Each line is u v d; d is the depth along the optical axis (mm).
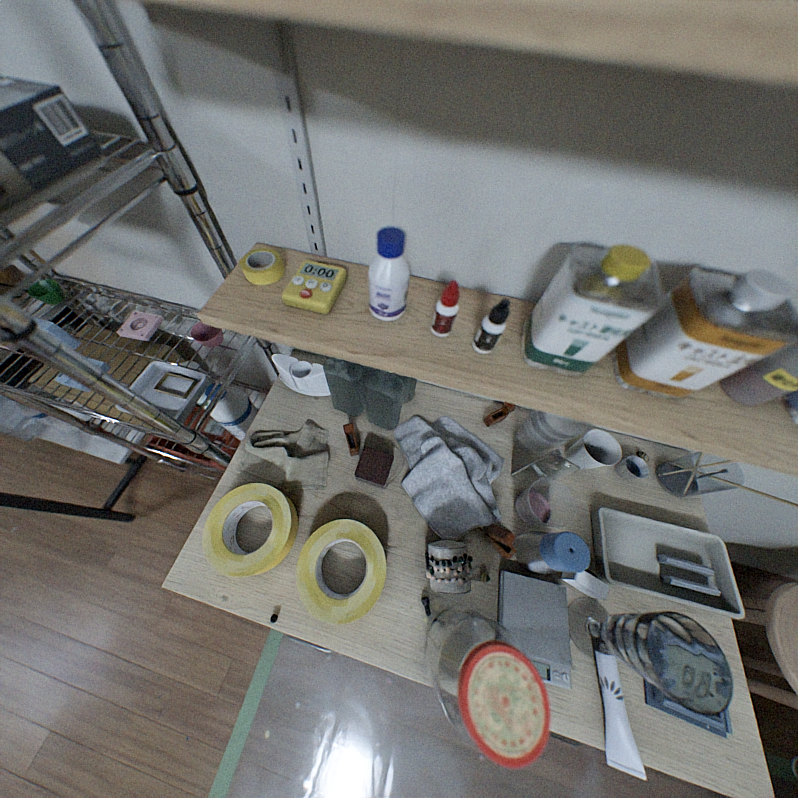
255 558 436
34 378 681
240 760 868
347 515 514
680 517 532
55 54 311
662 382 306
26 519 1160
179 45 276
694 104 222
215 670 963
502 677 281
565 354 311
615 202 286
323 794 841
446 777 866
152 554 1117
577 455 540
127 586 1065
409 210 347
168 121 337
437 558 435
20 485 1221
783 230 269
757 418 316
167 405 526
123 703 917
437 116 269
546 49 116
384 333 356
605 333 275
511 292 402
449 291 305
